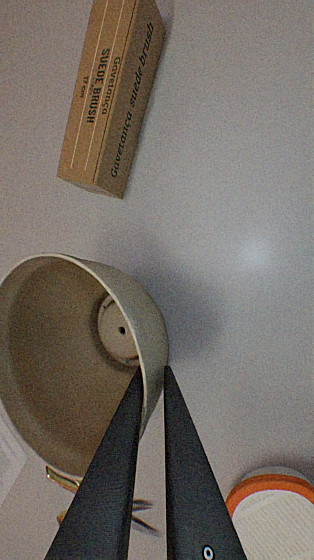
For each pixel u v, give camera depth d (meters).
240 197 0.185
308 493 0.152
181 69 0.201
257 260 0.181
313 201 0.162
